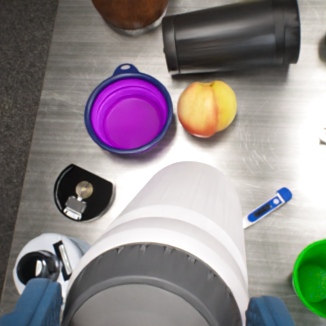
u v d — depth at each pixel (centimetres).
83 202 61.0
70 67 69.2
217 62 60.3
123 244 15.3
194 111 56.3
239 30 57.5
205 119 56.1
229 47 58.4
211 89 56.4
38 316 11.9
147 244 14.9
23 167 158.9
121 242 15.5
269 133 61.9
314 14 67.4
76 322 14.1
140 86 63.9
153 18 66.0
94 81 67.9
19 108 167.2
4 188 157.1
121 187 61.7
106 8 62.6
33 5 182.7
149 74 67.2
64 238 39.3
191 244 15.3
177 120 64.1
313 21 67.0
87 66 68.9
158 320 13.3
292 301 54.4
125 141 63.7
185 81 66.1
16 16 181.8
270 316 12.9
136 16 63.4
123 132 64.2
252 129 62.4
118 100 65.6
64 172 62.8
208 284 14.1
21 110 166.8
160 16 67.5
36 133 66.0
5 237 151.0
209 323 13.3
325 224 57.0
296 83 64.0
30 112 166.1
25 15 181.5
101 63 68.8
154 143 58.2
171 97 65.5
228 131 62.7
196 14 59.7
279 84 64.2
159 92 62.2
